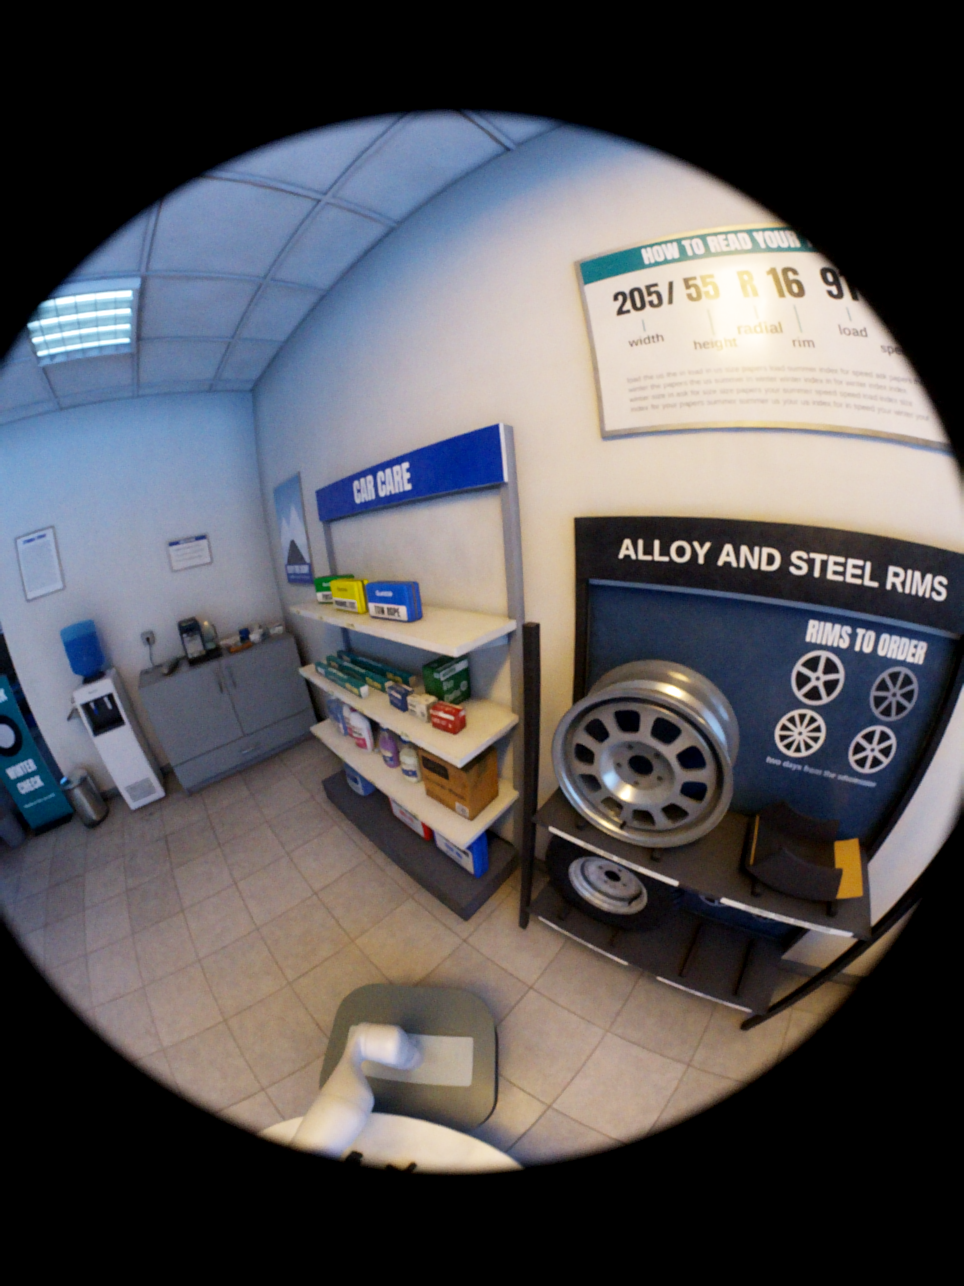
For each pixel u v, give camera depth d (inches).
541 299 26.42
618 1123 12.79
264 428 82.90
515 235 23.87
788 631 22.30
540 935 43.02
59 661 58.86
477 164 19.36
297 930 44.71
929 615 11.28
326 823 70.21
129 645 74.59
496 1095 19.55
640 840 28.33
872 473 13.21
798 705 22.69
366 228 31.37
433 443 40.29
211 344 52.75
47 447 44.91
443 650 35.42
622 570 30.61
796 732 23.13
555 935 42.57
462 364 36.09
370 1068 18.83
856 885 13.12
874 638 16.37
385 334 42.34
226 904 47.54
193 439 76.50
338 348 50.76
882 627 15.64
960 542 8.18
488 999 33.84
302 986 34.91
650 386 23.56
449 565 47.47
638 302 20.42
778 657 23.43
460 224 26.67
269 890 52.17
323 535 72.85
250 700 87.53
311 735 105.24
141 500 70.17
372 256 37.56
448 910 49.36
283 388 69.24
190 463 77.94
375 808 67.74
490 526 40.66
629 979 32.66
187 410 72.38
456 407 39.08
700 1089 13.23
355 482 54.22
